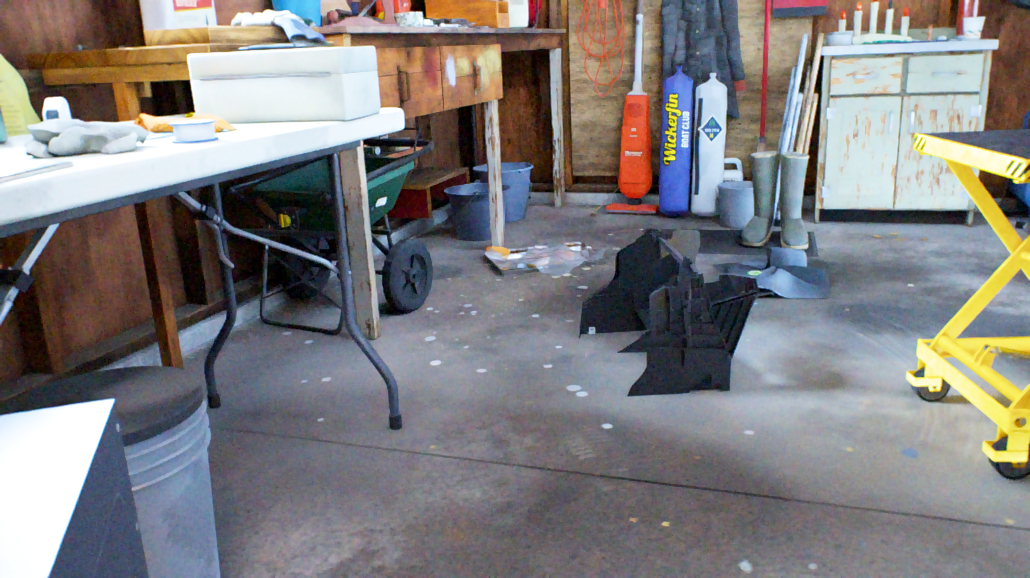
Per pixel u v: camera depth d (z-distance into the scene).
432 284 3.182
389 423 2.008
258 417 2.075
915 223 3.808
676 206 4.078
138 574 0.741
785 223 3.510
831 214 3.917
